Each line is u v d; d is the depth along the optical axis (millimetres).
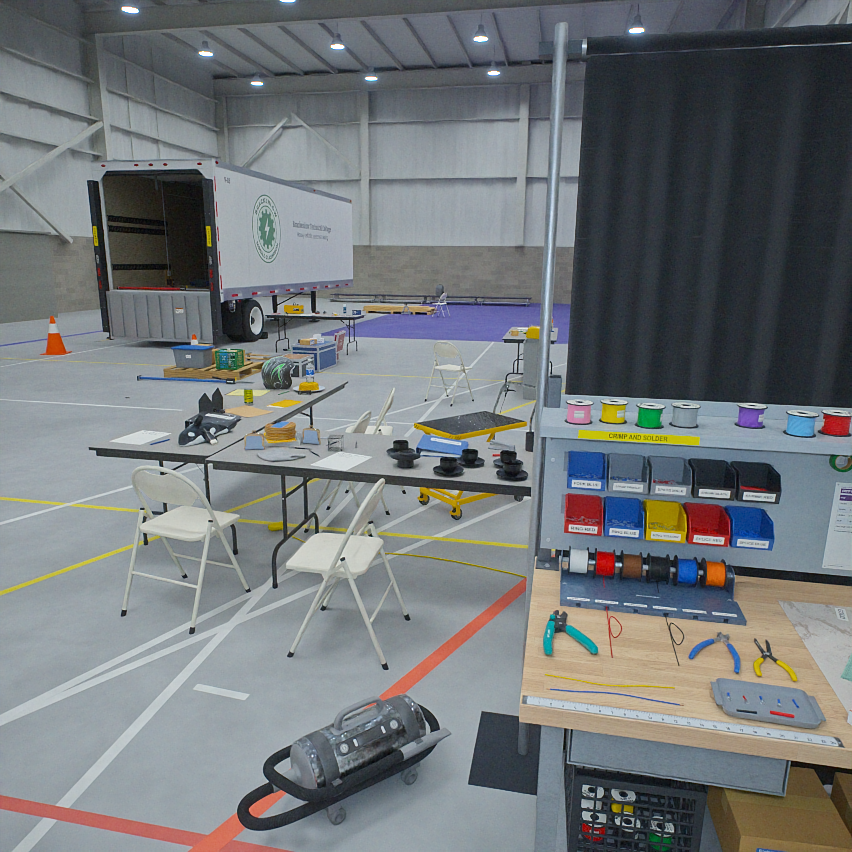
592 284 2044
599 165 1960
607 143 1958
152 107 26505
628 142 1948
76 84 22360
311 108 30600
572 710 1408
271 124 30908
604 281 2069
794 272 1953
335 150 30415
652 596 1866
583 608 1826
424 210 30643
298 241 16839
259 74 30448
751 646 1653
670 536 1860
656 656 1606
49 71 21234
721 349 2042
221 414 4452
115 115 24334
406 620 3401
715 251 1972
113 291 13466
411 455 3439
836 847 1676
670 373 2064
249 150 31585
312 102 30528
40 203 21190
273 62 28576
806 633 1713
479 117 29208
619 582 1972
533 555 2280
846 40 1770
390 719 2288
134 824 2157
